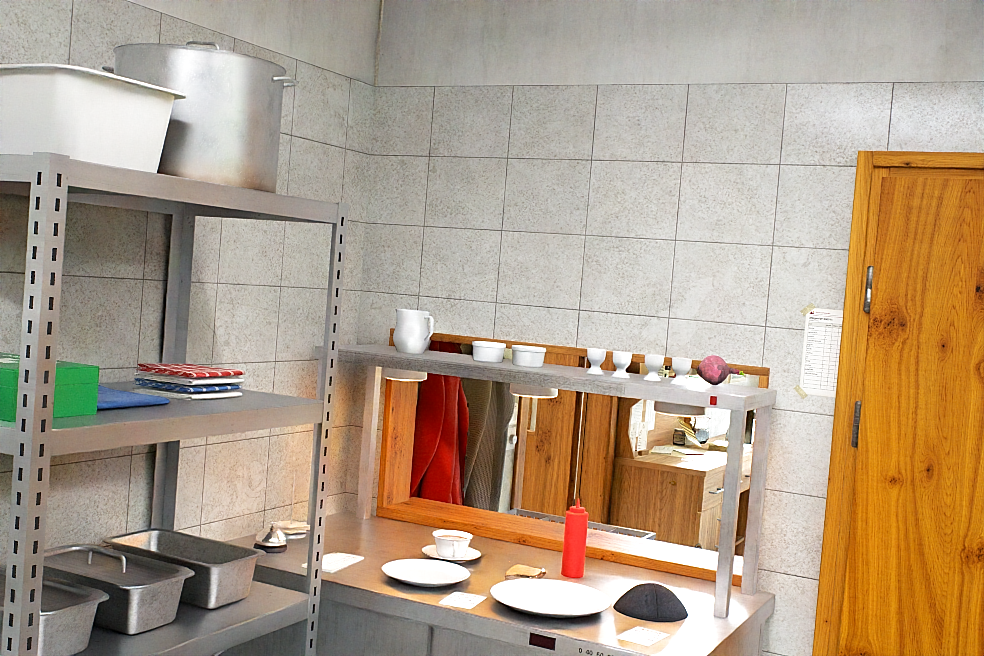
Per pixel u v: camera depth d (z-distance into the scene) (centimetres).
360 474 326.3
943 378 260.0
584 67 304.5
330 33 313.1
